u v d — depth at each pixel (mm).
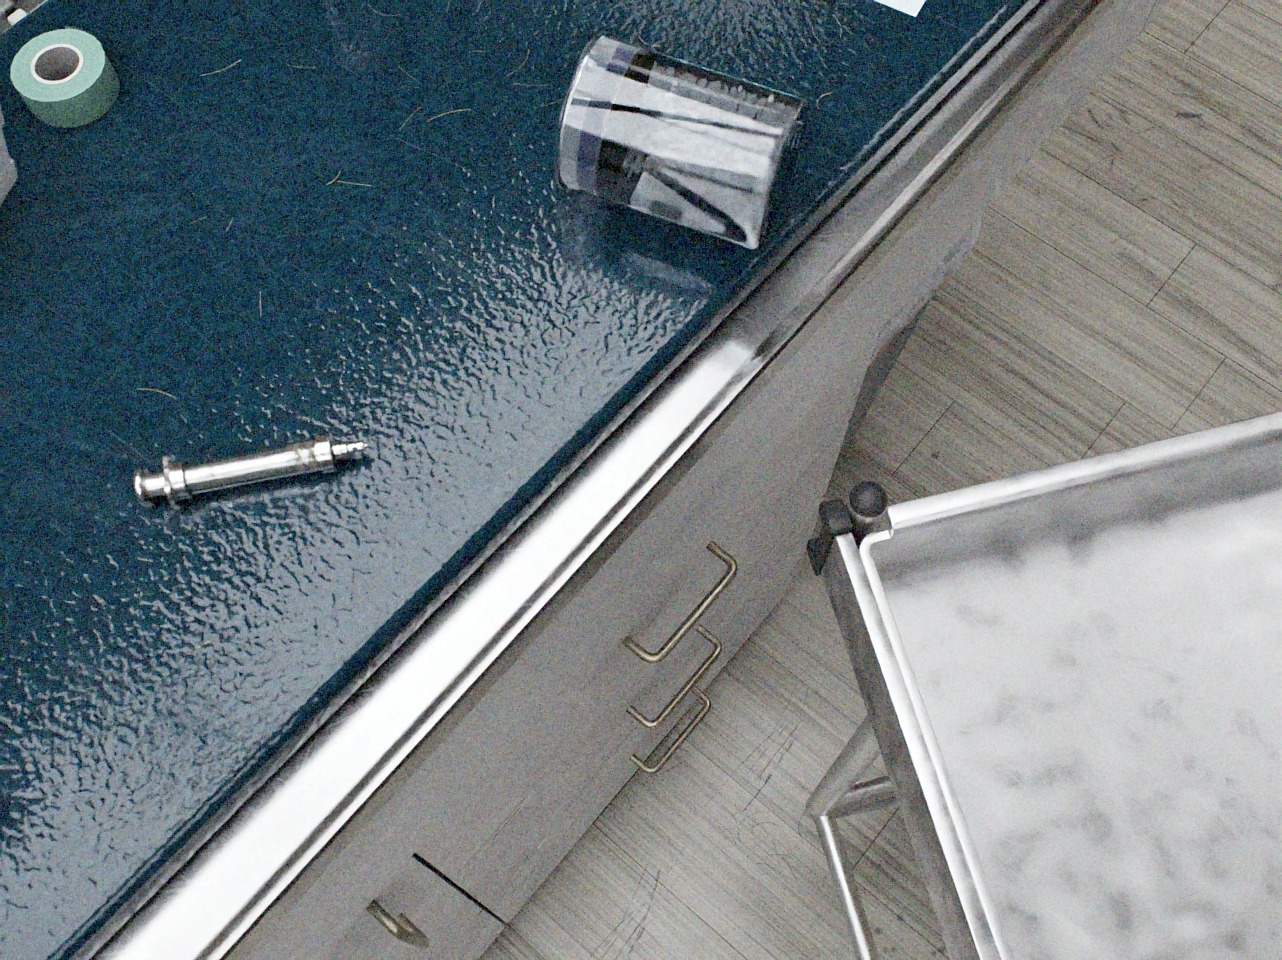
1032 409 1729
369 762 629
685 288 706
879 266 799
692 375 717
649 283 708
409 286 709
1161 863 815
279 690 615
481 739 734
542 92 764
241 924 596
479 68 773
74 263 718
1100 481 831
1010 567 898
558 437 669
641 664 1061
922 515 819
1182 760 841
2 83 772
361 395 681
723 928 1459
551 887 1480
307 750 632
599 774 1247
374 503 655
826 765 1534
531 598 661
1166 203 1866
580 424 672
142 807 593
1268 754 842
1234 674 865
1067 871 813
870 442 1712
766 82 766
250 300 706
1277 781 835
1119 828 824
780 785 1525
